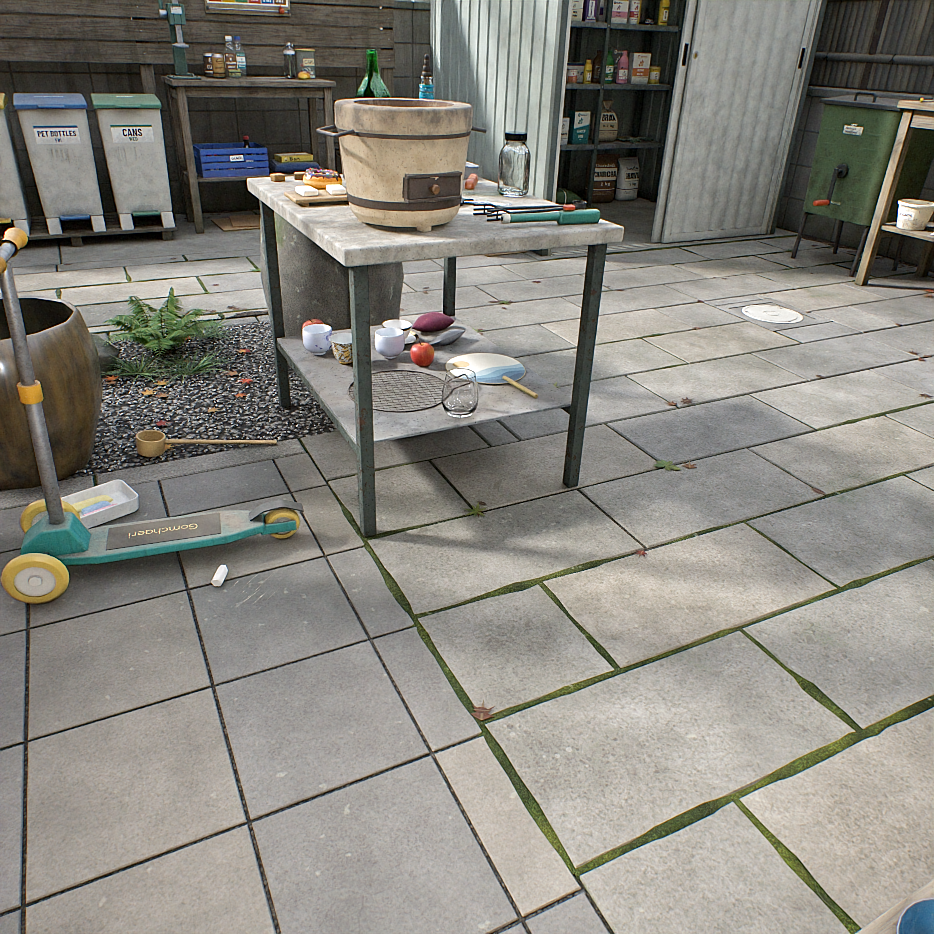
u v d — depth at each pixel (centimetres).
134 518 182.2
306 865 107.5
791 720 133.7
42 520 159.2
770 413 246.8
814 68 464.1
